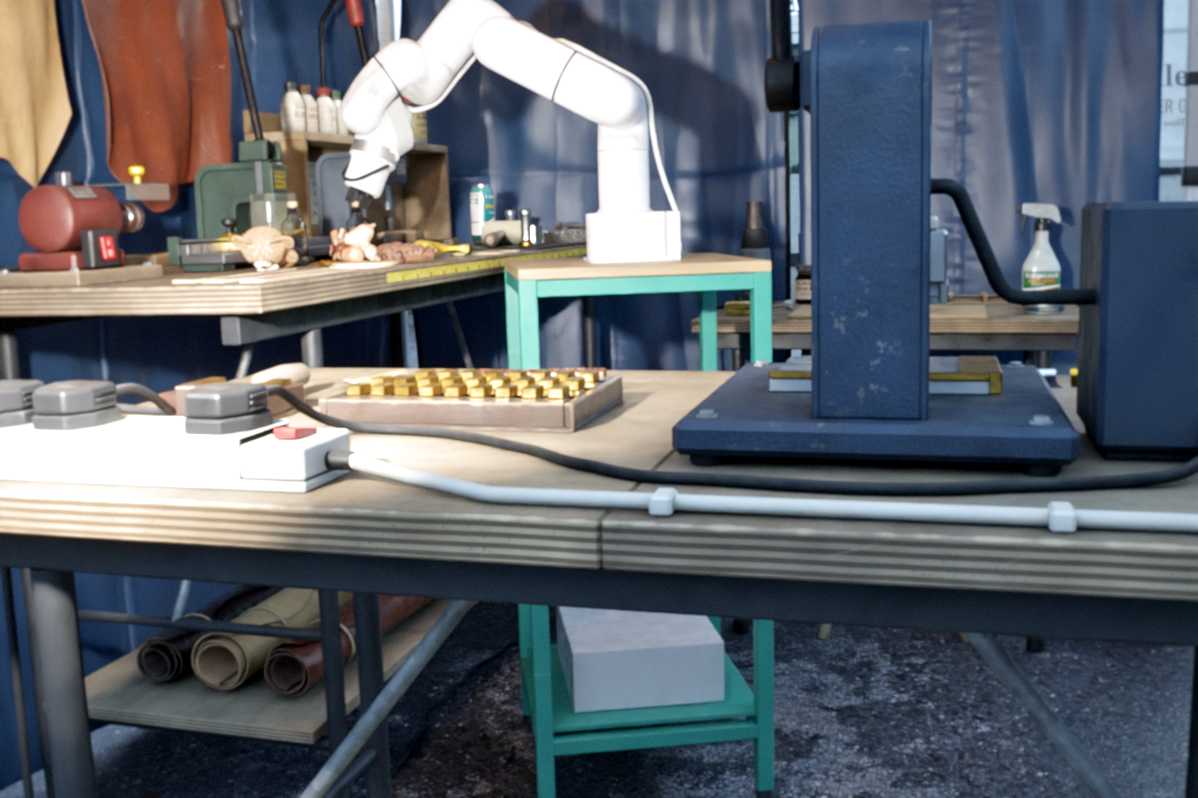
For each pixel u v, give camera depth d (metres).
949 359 0.918
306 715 1.706
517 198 3.195
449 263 1.877
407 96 1.912
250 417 0.737
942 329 2.372
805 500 0.616
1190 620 0.598
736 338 2.541
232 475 0.718
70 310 1.427
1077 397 0.823
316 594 2.007
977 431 0.693
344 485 0.725
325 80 2.722
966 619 0.630
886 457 0.711
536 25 3.090
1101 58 2.731
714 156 3.028
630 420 0.922
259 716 1.706
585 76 1.750
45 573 0.796
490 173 3.208
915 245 0.704
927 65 0.687
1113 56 2.724
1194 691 1.043
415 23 3.177
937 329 2.375
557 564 0.636
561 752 1.821
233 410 0.730
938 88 2.841
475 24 1.869
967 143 2.845
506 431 0.891
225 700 1.766
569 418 0.874
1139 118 2.729
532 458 0.789
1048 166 2.802
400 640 2.002
